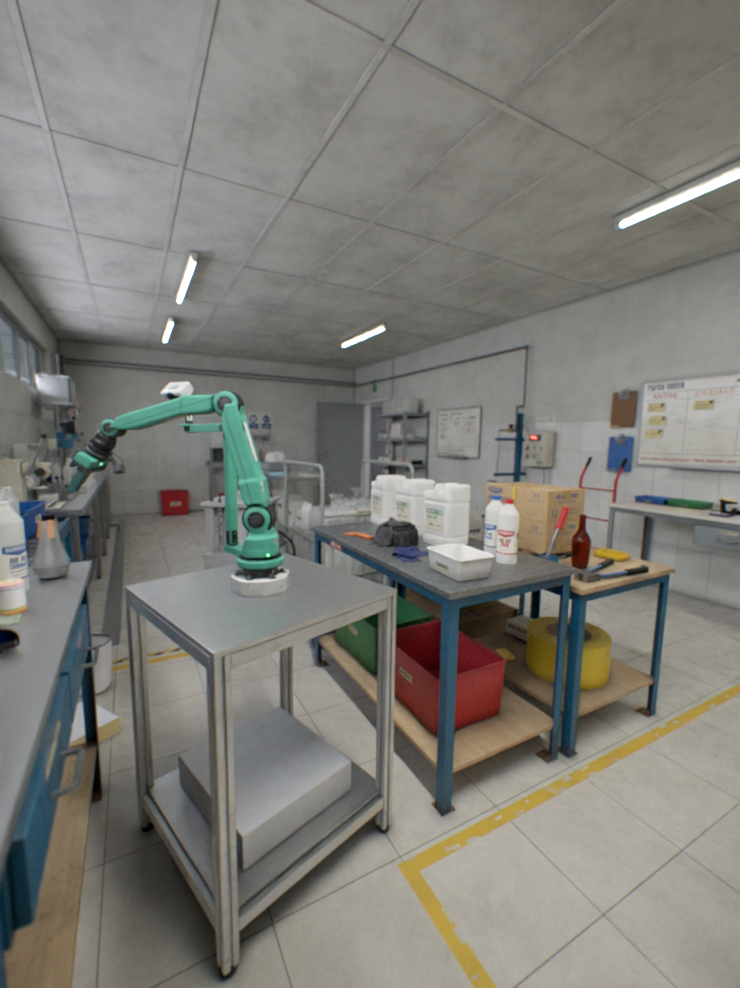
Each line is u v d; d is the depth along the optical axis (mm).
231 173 2429
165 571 4202
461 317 5155
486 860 1332
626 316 4044
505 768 1710
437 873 1290
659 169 2345
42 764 650
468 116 1982
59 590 1203
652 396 3865
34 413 4637
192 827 1263
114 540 5453
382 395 7983
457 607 1407
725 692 2257
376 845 1377
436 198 2651
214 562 2978
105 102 1927
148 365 7047
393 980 1032
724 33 1568
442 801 1479
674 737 1905
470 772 1687
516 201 2672
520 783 1635
